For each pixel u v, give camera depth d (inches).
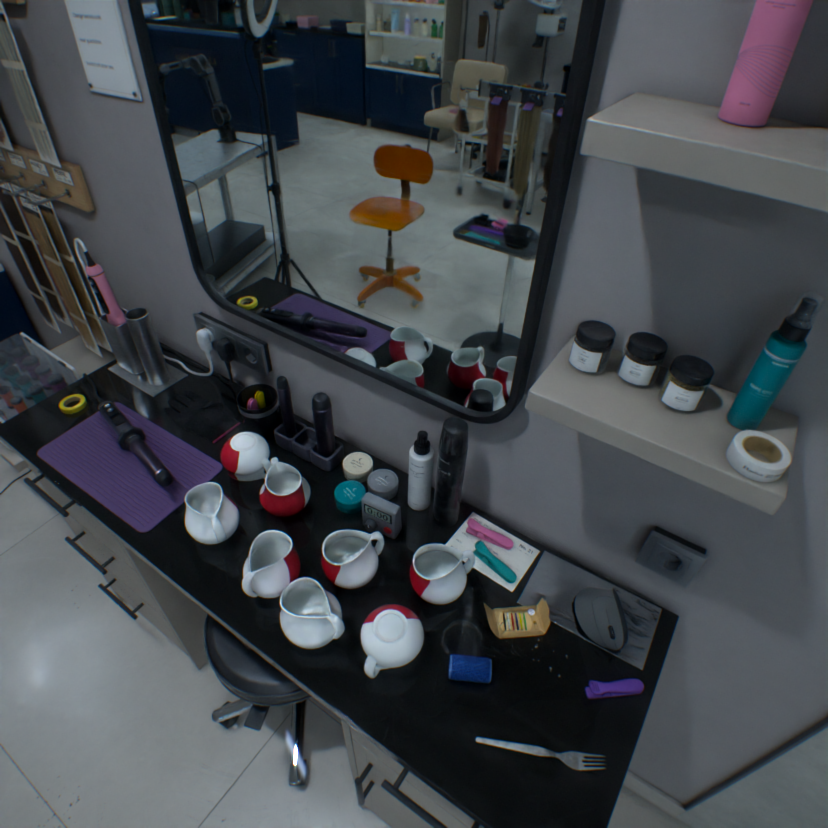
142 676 61.53
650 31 19.75
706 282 23.73
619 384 25.95
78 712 58.23
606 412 24.41
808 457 25.37
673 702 42.38
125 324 49.51
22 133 51.03
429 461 38.19
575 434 32.92
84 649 63.55
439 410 38.82
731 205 21.50
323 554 34.64
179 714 58.65
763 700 36.36
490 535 39.34
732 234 22.07
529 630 34.67
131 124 40.58
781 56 16.16
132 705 59.10
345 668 32.65
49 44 40.83
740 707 38.13
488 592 36.72
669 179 22.28
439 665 32.94
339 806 52.76
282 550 37.38
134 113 39.64
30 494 80.68
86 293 59.16
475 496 42.03
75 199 50.51
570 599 36.44
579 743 29.78
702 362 24.03
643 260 24.80
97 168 46.75
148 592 50.86
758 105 17.15
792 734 36.57
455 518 40.25
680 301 24.87
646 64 20.44
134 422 47.97
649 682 32.36
